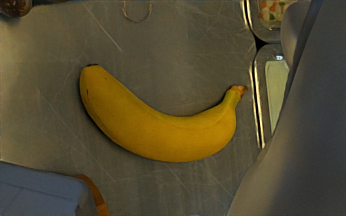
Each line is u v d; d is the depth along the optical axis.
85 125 0.326
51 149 0.312
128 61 0.345
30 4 0.277
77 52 0.323
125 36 0.344
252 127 0.412
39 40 0.309
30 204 0.056
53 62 0.314
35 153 0.306
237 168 0.402
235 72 0.402
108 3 0.337
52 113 0.313
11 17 0.284
